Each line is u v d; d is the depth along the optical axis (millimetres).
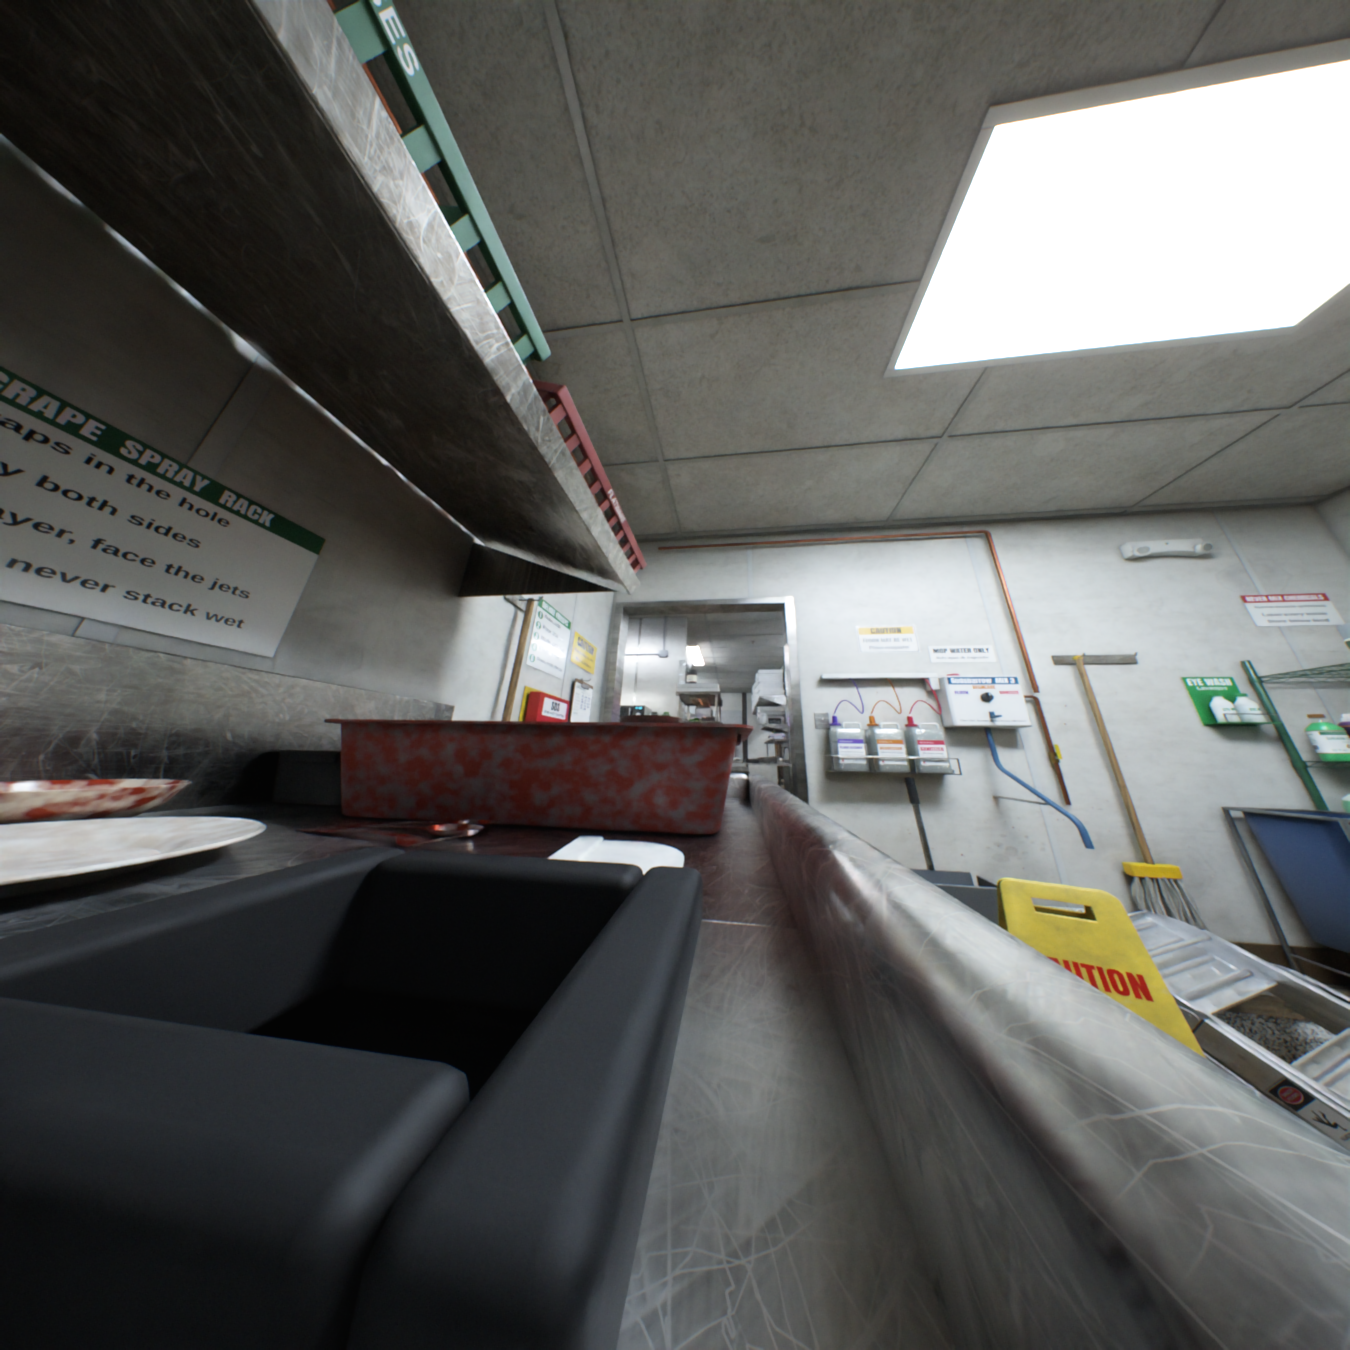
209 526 535
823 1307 58
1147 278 1084
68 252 425
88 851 275
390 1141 60
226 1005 150
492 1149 59
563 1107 66
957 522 2208
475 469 657
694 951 160
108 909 190
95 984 120
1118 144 852
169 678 474
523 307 412
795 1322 56
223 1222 51
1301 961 1388
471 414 505
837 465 1809
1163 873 1488
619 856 303
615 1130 64
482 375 424
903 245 1032
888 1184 75
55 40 273
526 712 1322
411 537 877
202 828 314
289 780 551
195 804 496
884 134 849
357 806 452
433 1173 56
